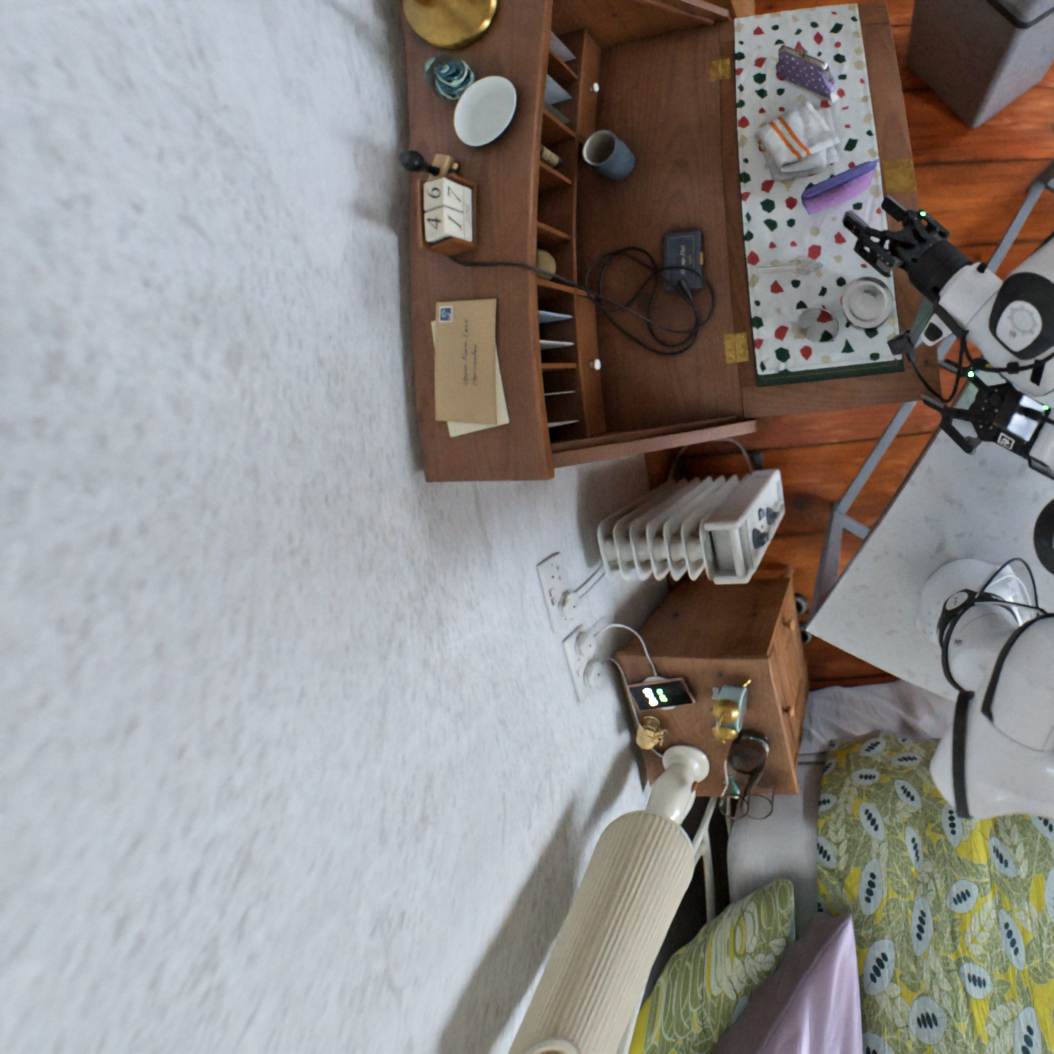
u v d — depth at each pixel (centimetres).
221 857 41.8
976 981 82.7
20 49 37.6
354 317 51.0
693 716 96.7
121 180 38.9
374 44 56.6
